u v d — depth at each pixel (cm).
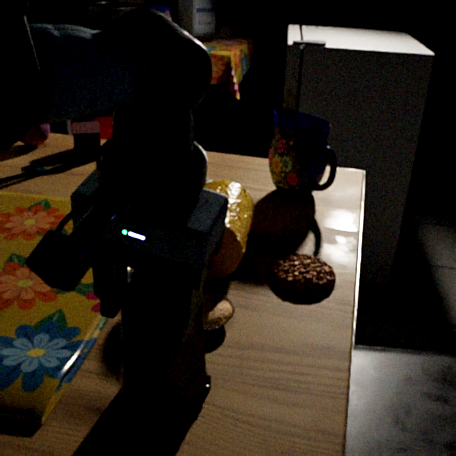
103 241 36.7
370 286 206.0
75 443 45.5
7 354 53.3
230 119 311.6
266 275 70.1
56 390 50.4
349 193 94.4
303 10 276.4
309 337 59.4
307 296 66.3
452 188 255.8
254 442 46.5
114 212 31.4
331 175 84.3
